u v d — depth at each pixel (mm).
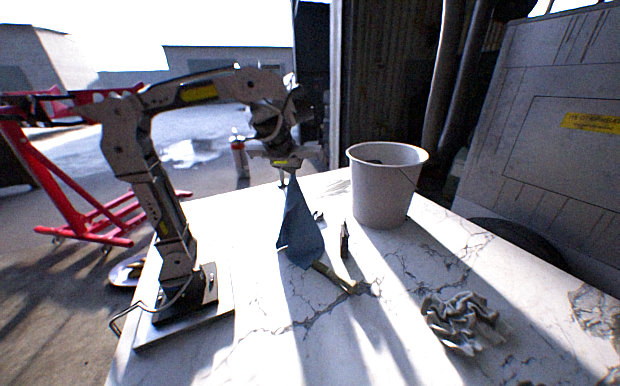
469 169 1273
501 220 1064
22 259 1752
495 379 398
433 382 398
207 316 507
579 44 806
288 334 482
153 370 431
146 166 386
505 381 395
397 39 2192
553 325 478
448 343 429
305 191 1083
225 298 547
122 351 466
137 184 390
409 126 2553
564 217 943
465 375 405
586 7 772
